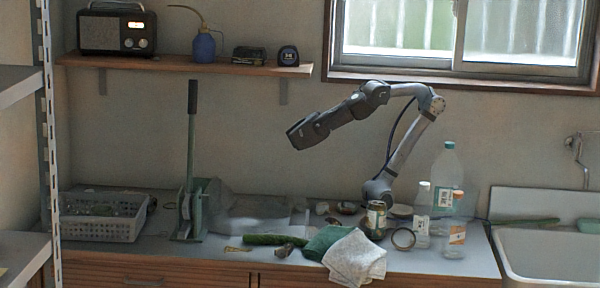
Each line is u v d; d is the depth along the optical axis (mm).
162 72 2836
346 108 2529
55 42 2740
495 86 2747
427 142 2832
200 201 2548
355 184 2895
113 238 2486
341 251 2382
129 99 2873
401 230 2661
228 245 2499
